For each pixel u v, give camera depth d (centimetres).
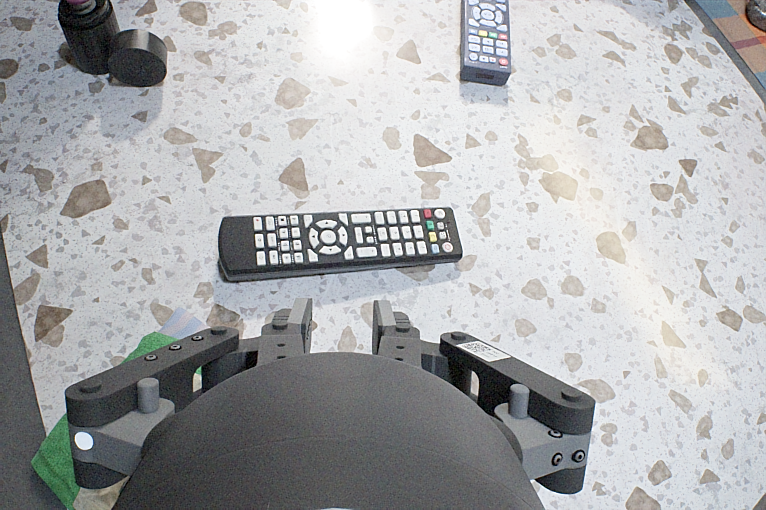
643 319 47.4
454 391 9.4
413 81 54.0
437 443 7.0
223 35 52.6
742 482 42.9
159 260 42.9
